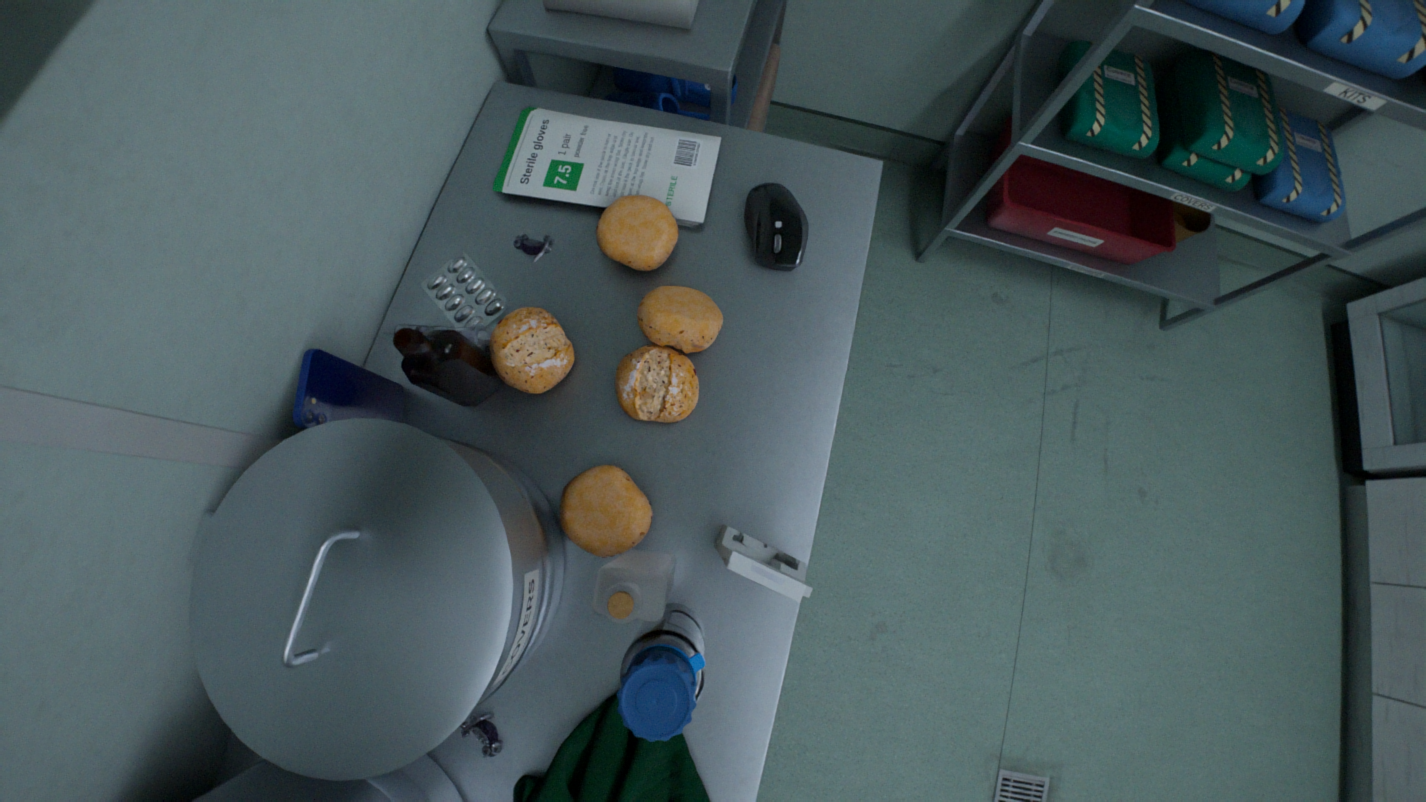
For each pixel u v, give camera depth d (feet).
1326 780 3.814
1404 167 3.472
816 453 1.726
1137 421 4.652
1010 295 4.963
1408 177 3.534
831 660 4.118
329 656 1.054
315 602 1.079
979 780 3.878
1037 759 3.914
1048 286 4.996
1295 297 5.034
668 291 1.699
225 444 1.326
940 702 4.035
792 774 3.895
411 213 1.883
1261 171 2.988
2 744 0.882
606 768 1.411
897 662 4.115
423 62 1.708
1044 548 4.352
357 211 1.613
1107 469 4.533
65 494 0.943
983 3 3.530
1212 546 4.354
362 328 1.782
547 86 2.646
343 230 1.576
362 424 1.207
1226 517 4.422
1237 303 4.996
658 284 1.874
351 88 1.443
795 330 1.835
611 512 1.509
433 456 1.182
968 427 4.621
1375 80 2.180
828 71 4.529
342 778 1.014
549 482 1.692
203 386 1.227
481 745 1.486
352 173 1.547
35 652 0.924
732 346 1.817
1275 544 4.356
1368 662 3.909
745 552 1.372
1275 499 4.466
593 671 1.547
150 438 1.109
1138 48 3.451
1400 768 3.382
